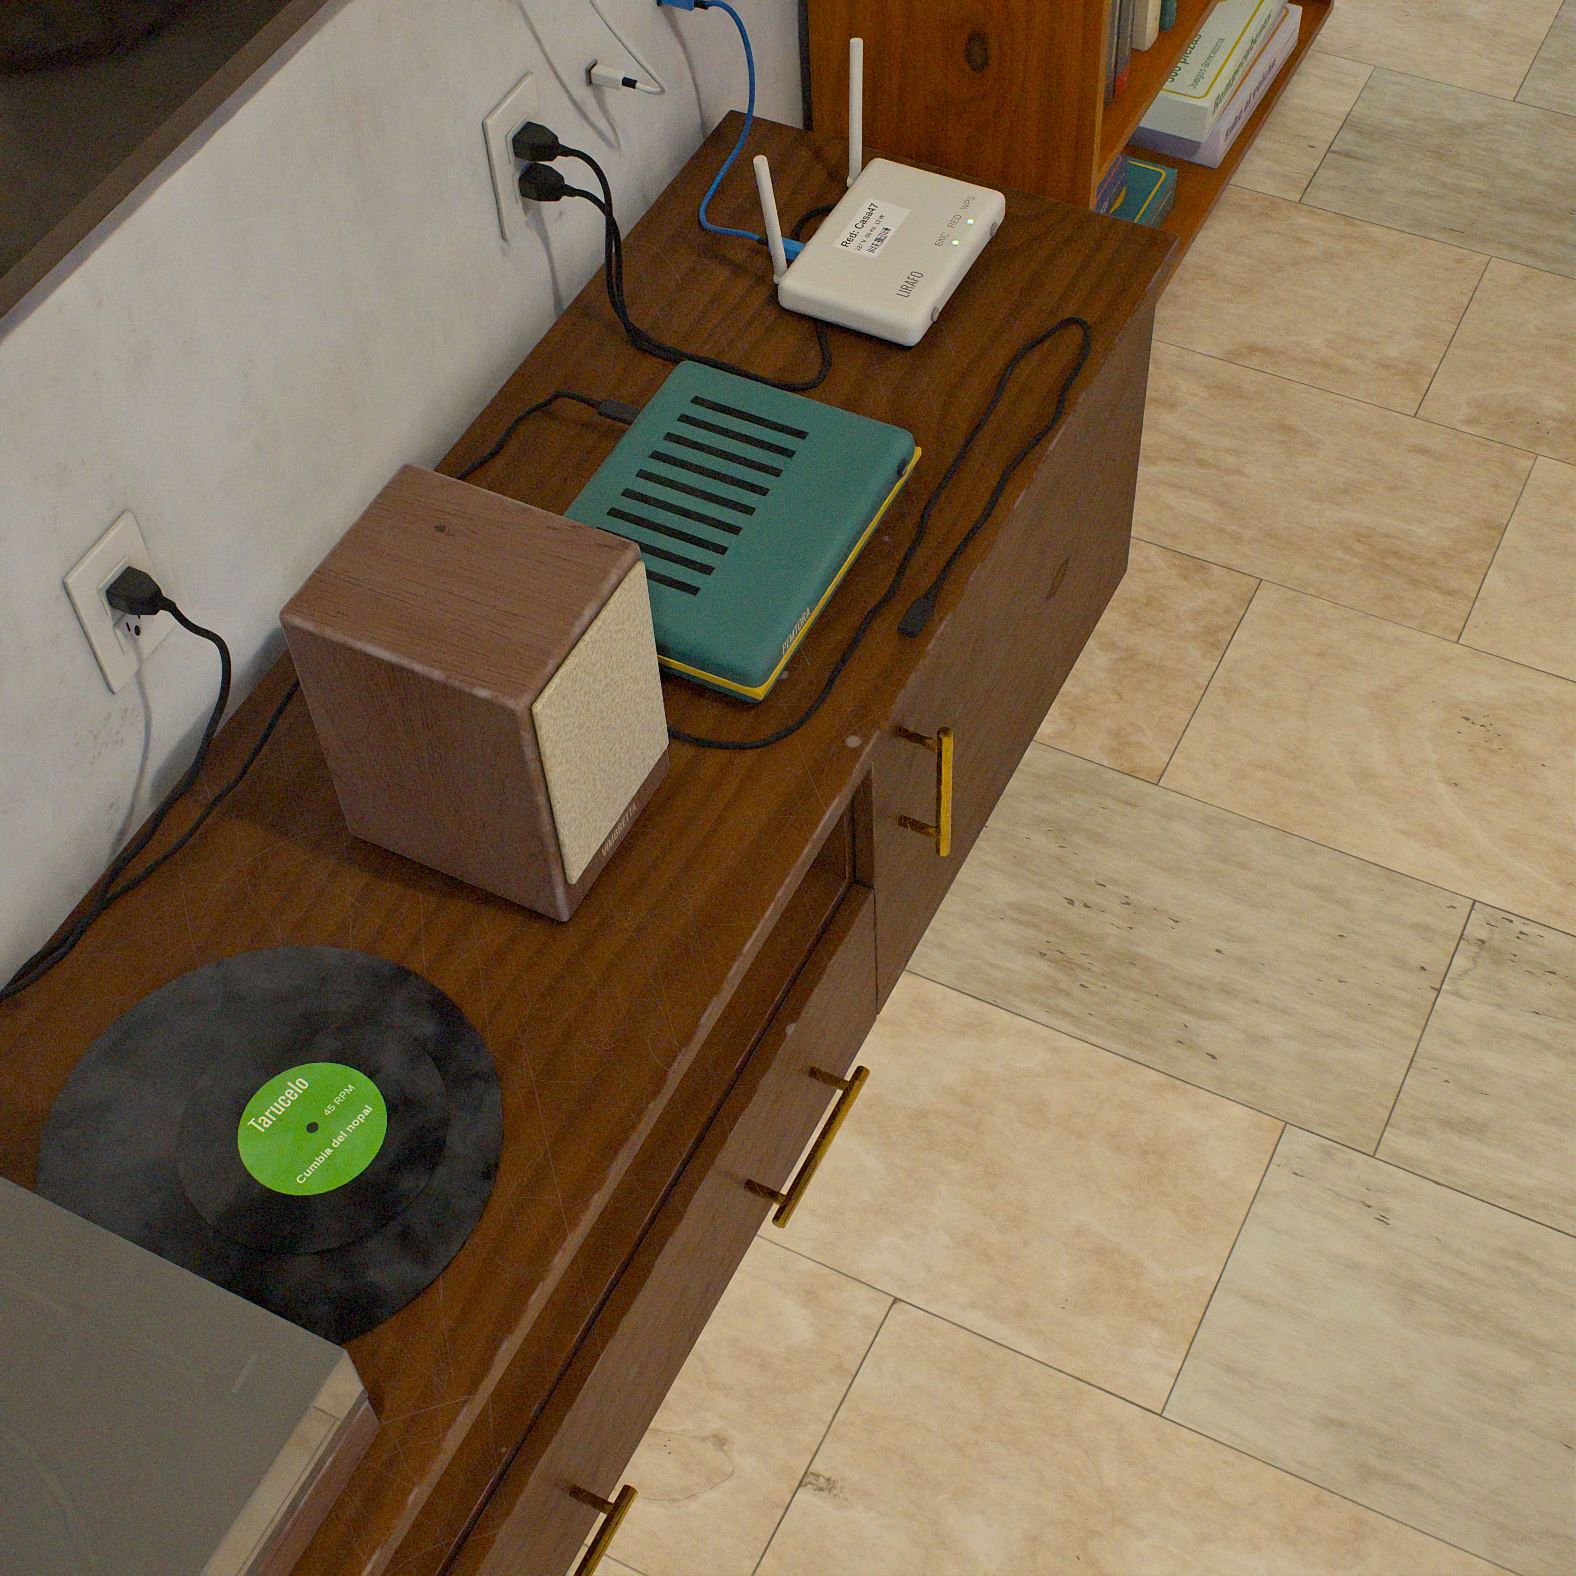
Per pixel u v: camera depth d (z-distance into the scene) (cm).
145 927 157.8
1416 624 237.1
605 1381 163.3
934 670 177.5
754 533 170.6
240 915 158.0
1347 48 296.8
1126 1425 186.8
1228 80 264.3
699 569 168.5
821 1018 182.6
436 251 176.1
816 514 171.4
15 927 156.7
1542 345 261.5
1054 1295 194.0
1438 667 233.5
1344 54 296.1
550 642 140.1
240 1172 145.3
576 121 188.9
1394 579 241.0
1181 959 213.7
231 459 160.9
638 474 174.7
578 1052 150.2
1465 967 211.8
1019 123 216.6
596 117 191.7
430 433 184.9
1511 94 289.6
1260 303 267.8
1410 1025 208.3
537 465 183.3
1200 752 228.3
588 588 142.6
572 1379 159.7
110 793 161.5
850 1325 193.2
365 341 171.4
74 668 152.8
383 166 165.5
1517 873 217.8
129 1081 149.9
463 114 172.8
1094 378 186.7
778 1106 180.0
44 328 138.4
